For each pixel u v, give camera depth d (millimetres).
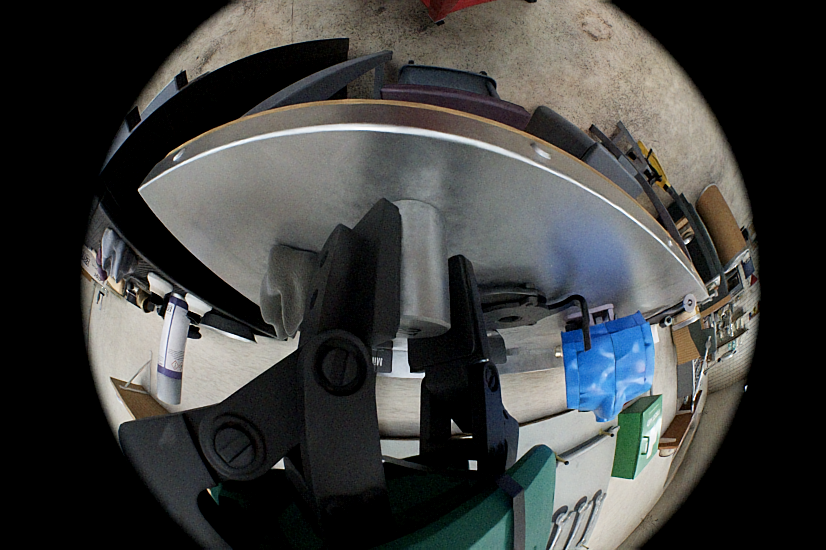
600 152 321
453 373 61
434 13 181
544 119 520
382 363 289
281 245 83
